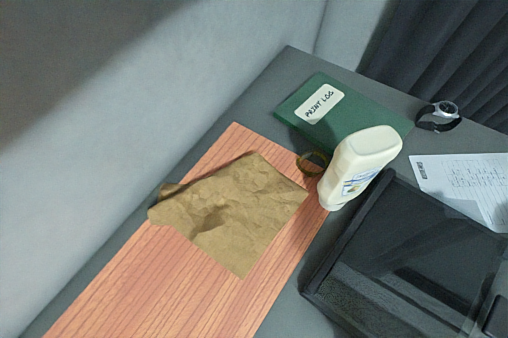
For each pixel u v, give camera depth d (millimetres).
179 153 466
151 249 410
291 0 506
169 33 308
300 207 431
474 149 468
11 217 267
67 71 237
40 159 260
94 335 364
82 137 286
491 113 570
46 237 319
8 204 257
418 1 537
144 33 281
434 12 511
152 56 306
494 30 480
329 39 723
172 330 364
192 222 418
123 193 396
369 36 662
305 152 456
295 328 362
